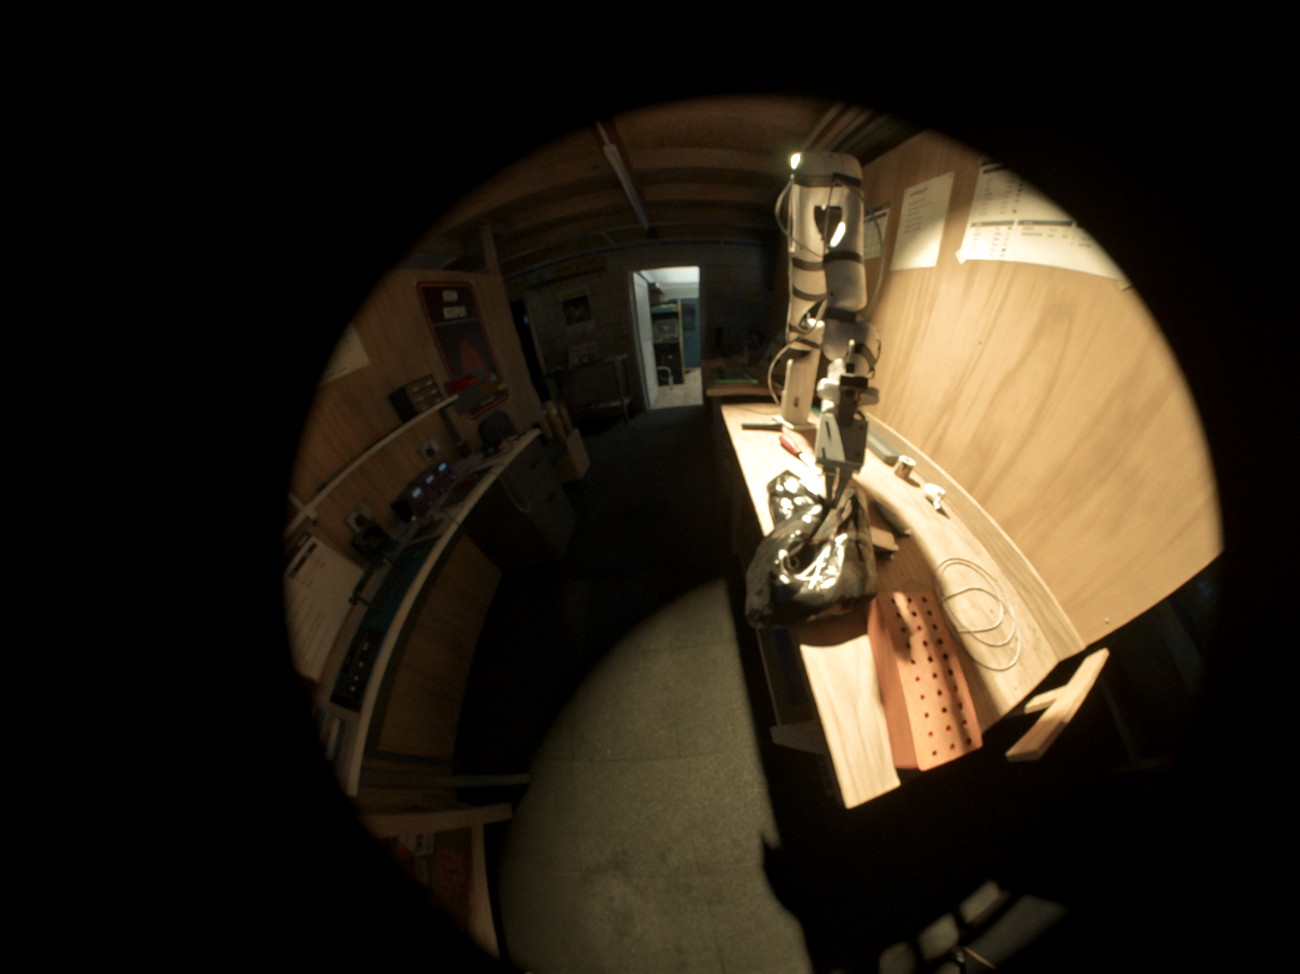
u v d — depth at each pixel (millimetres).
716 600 1311
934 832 587
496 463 783
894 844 585
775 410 870
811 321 501
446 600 796
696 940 333
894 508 506
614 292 1851
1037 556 332
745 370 1226
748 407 878
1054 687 877
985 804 615
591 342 2234
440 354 540
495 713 776
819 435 340
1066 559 270
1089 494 210
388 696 342
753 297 2278
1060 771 592
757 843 625
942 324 387
